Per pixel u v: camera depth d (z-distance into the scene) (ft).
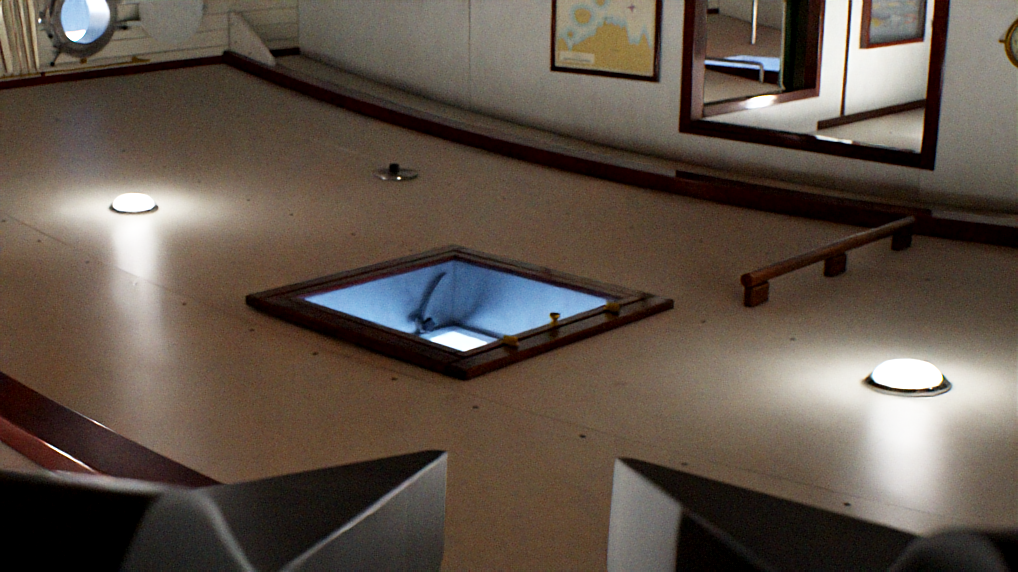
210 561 0.171
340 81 18.650
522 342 8.435
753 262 10.409
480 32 16.867
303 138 15.629
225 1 19.001
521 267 10.221
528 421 7.205
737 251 10.802
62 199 13.023
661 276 10.144
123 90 17.469
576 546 5.553
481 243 11.430
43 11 17.266
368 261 10.963
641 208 12.564
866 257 10.332
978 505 5.412
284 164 14.463
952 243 10.603
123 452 6.686
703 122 14.327
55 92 17.178
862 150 12.762
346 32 19.037
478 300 10.627
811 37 16.271
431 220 12.271
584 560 5.405
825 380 7.409
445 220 12.262
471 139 15.404
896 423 6.574
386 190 13.431
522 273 10.078
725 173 14.099
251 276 10.623
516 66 16.482
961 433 6.309
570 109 15.901
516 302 9.382
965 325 8.219
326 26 19.376
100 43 17.749
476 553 5.594
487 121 16.795
